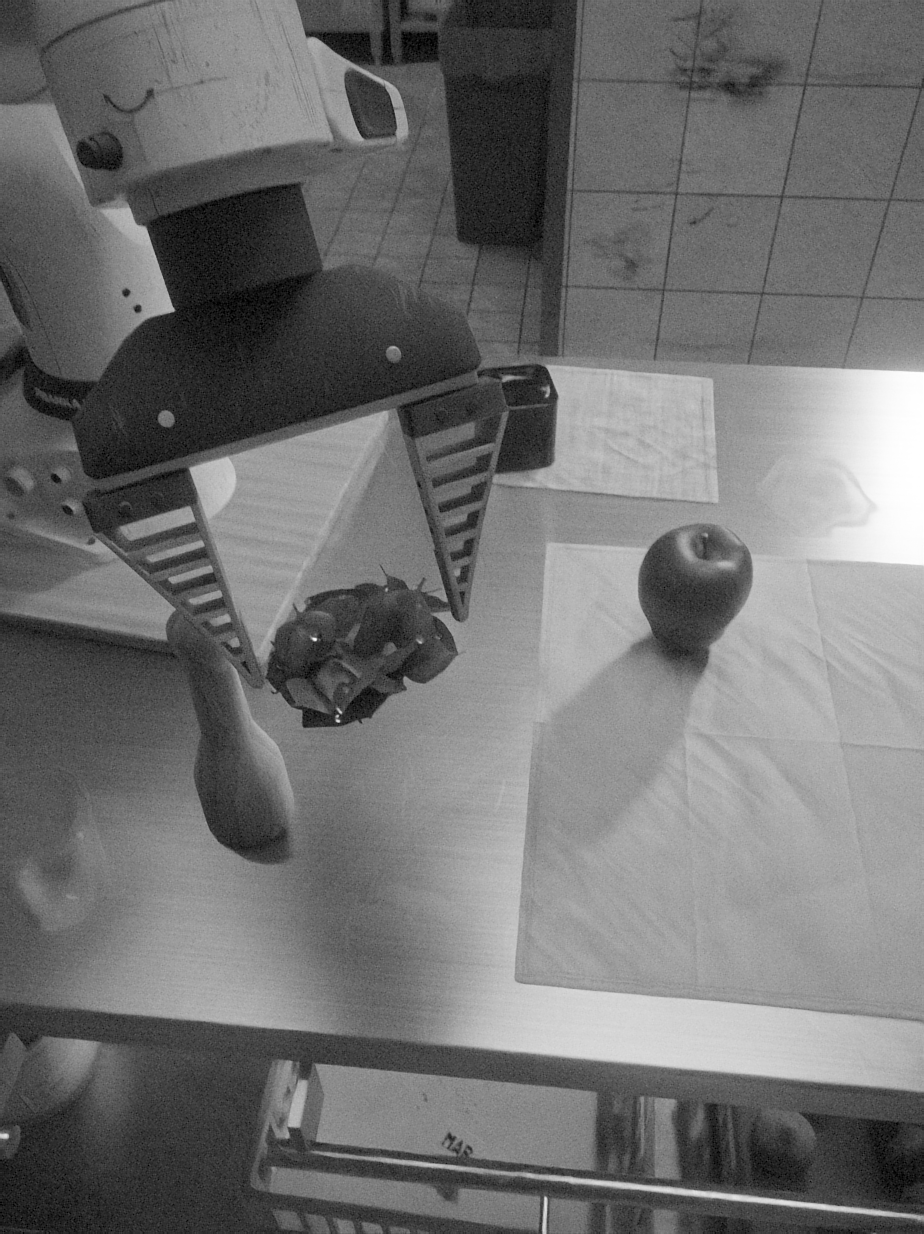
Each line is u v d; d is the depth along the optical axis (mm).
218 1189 1117
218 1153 1143
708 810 658
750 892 617
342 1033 562
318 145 353
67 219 640
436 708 721
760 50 1807
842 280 2087
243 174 342
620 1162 1119
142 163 327
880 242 2025
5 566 808
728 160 1944
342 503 869
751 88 1852
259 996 577
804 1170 1084
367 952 595
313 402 382
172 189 341
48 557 814
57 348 718
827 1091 541
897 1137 1081
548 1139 1136
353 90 377
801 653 750
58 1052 1124
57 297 686
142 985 583
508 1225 1078
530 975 583
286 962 591
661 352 2244
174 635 529
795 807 658
